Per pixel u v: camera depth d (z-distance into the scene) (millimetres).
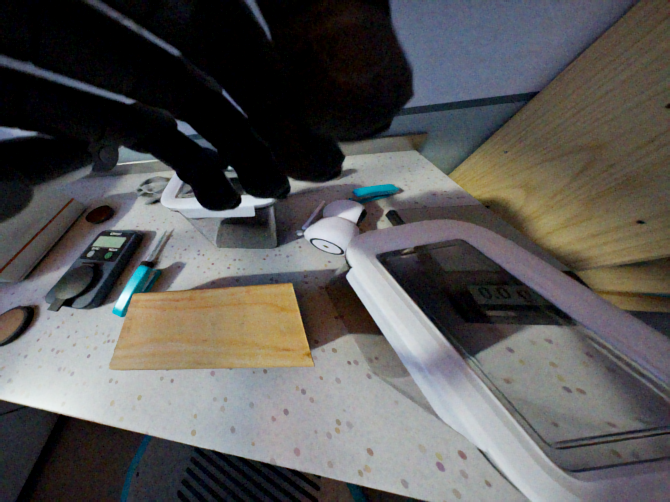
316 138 52
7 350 300
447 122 435
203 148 96
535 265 117
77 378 257
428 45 321
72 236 476
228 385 226
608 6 270
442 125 442
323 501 449
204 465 517
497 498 151
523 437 76
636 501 63
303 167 53
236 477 494
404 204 374
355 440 182
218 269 340
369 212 374
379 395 200
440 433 177
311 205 414
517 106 395
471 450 168
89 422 779
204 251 374
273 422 199
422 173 428
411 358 102
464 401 84
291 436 191
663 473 66
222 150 87
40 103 58
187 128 501
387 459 172
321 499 452
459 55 330
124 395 236
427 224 149
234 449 191
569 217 339
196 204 216
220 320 210
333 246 287
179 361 189
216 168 90
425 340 101
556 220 355
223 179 87
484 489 154
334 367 222
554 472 70
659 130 253
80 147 80
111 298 334
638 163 270
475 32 303
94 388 246
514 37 305
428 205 363
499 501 150
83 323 310
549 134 353
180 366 187
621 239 289
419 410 189
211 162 91
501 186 436
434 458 168
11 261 379
